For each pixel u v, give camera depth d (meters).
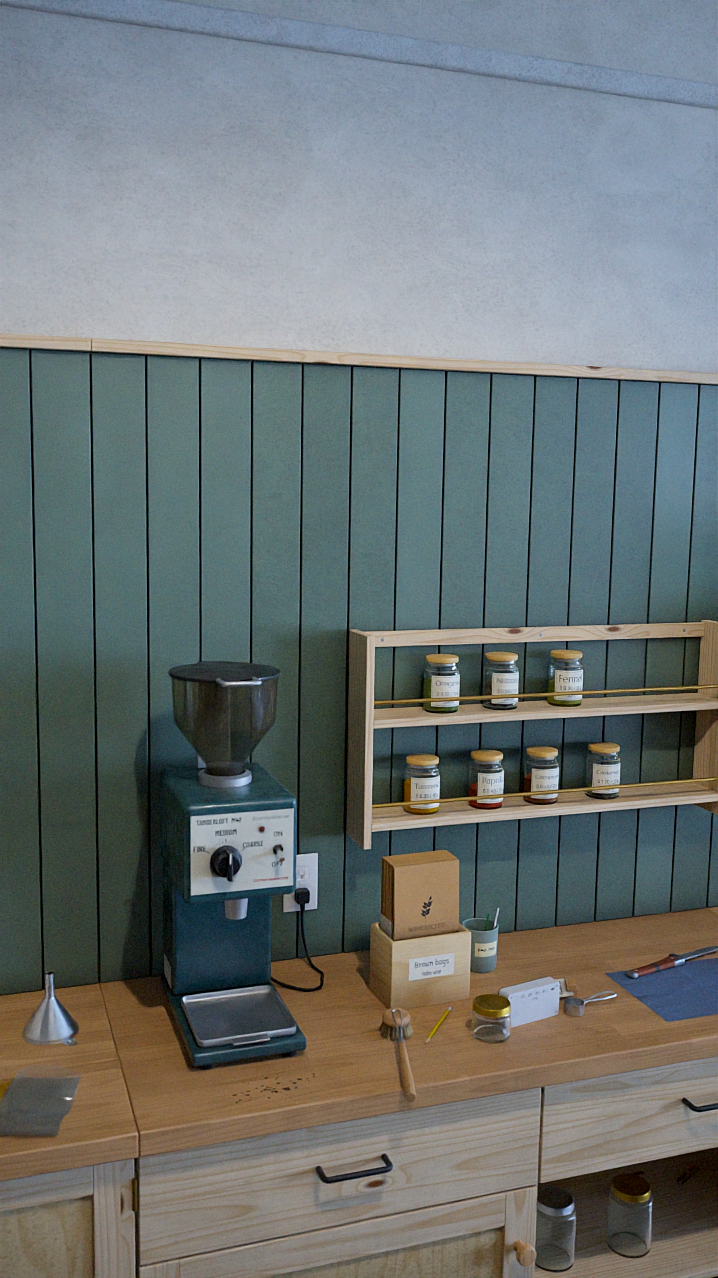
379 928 2.081
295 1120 1.701
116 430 1.984
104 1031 1.923
